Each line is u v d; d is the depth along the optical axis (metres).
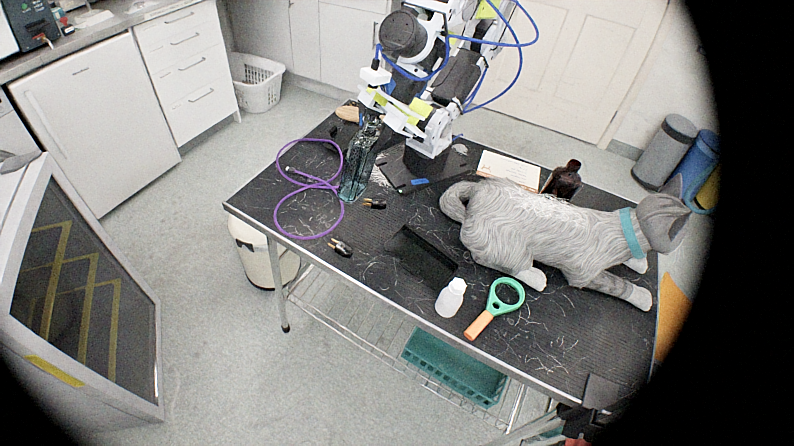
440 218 0.723
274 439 1.005
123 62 1.453
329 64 2.309
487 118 2.356
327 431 1.025
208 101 2.003
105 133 1.508
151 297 1.261
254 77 2.609
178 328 1.280
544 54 2.011
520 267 0.578
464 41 0.718
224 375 1.155
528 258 0.576
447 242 0.677
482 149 0.897
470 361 0.951
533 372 0.485
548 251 0.577
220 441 0.993
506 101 2.329
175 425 1.021
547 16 1.876
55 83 1.238
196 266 1.494
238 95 2.338
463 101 0.715
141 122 1.651
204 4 1.716
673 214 0.448
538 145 2.129
